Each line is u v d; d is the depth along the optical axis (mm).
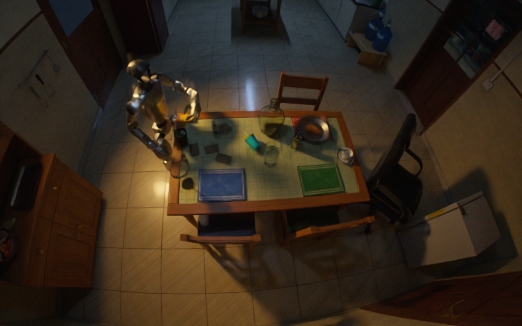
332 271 1841
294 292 1732
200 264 1774
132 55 3054
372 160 2470
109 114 2442
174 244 1829
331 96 2920
